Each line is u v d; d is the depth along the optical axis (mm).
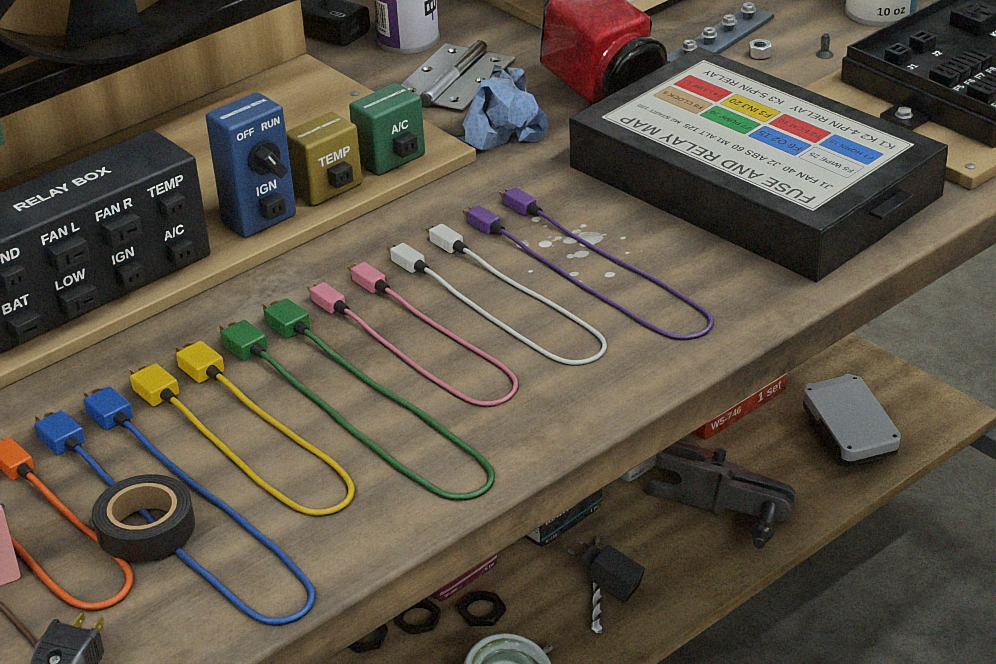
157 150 1394
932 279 1442
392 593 1168
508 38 1727
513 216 1484
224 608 1146
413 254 1428
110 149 1399
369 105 1501
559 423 1274
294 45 1682
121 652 1120
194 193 1400
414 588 1181
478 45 1690
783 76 1645
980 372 2720
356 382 1321
